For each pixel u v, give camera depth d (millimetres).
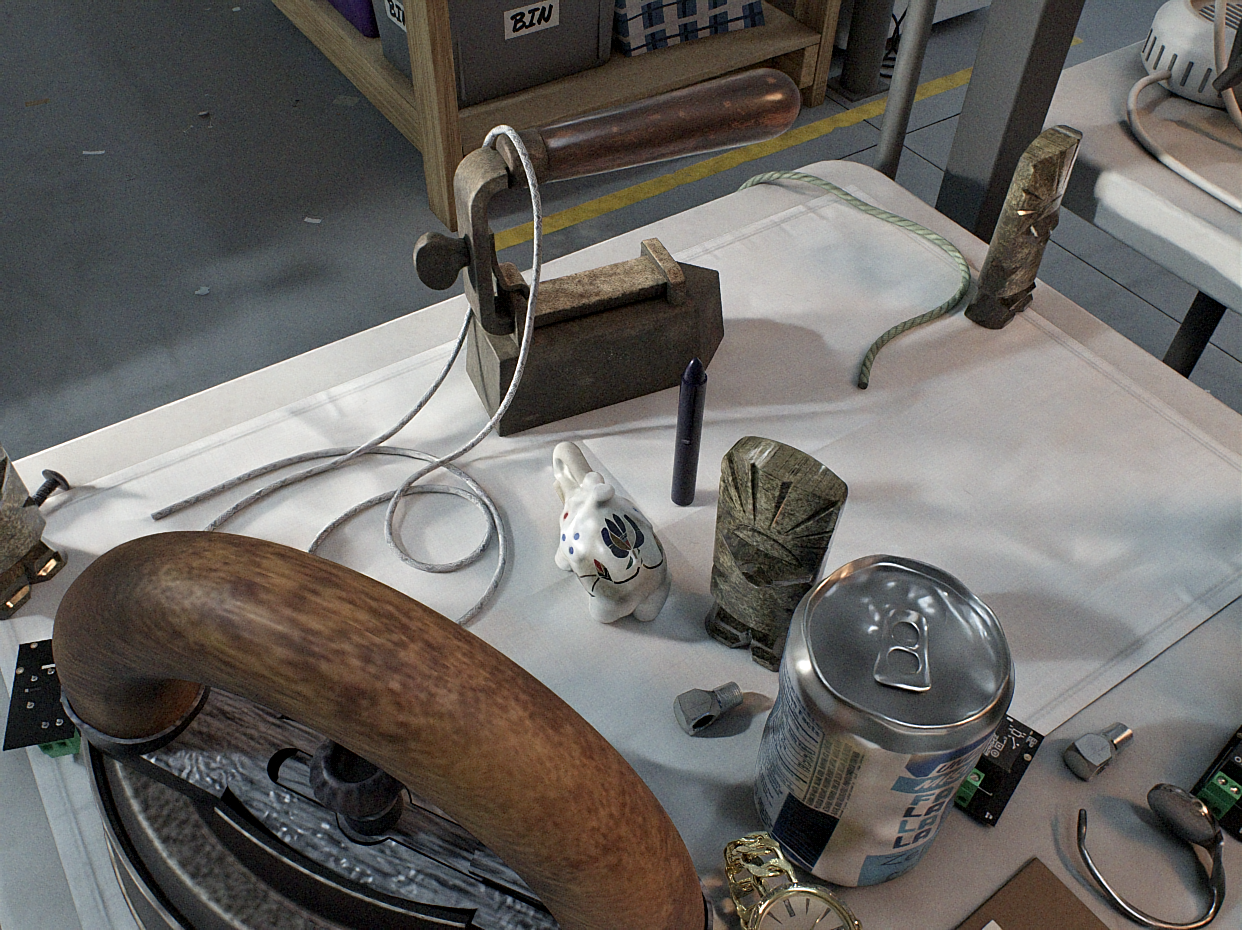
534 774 241
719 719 437
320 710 241
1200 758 430
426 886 312
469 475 526
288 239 1903
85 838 399
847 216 683
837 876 380
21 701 414
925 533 506
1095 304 1815
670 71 2015
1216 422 562
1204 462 540
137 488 517
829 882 392
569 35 1933
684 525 507
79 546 492
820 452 541
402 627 244
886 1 2137
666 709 440
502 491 519
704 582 484
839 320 612
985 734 317
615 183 2042
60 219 1933
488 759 238
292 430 545
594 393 550
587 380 543
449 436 544
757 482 388
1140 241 728
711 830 405
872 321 612
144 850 335
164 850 333
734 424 553
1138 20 2557
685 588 482
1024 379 580
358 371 578
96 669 291
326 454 531
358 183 2028
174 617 252
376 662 238
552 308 521
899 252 657
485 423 551
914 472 532
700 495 520
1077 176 749
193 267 1843
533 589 480
